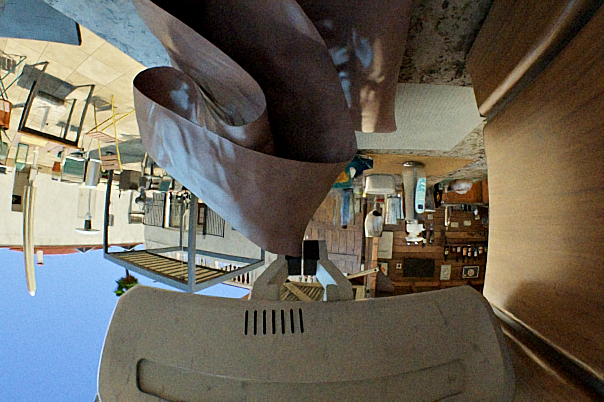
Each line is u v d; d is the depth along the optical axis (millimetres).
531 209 72
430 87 184
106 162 2105
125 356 64
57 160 4661
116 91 1769
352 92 155
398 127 290
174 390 60
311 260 127
